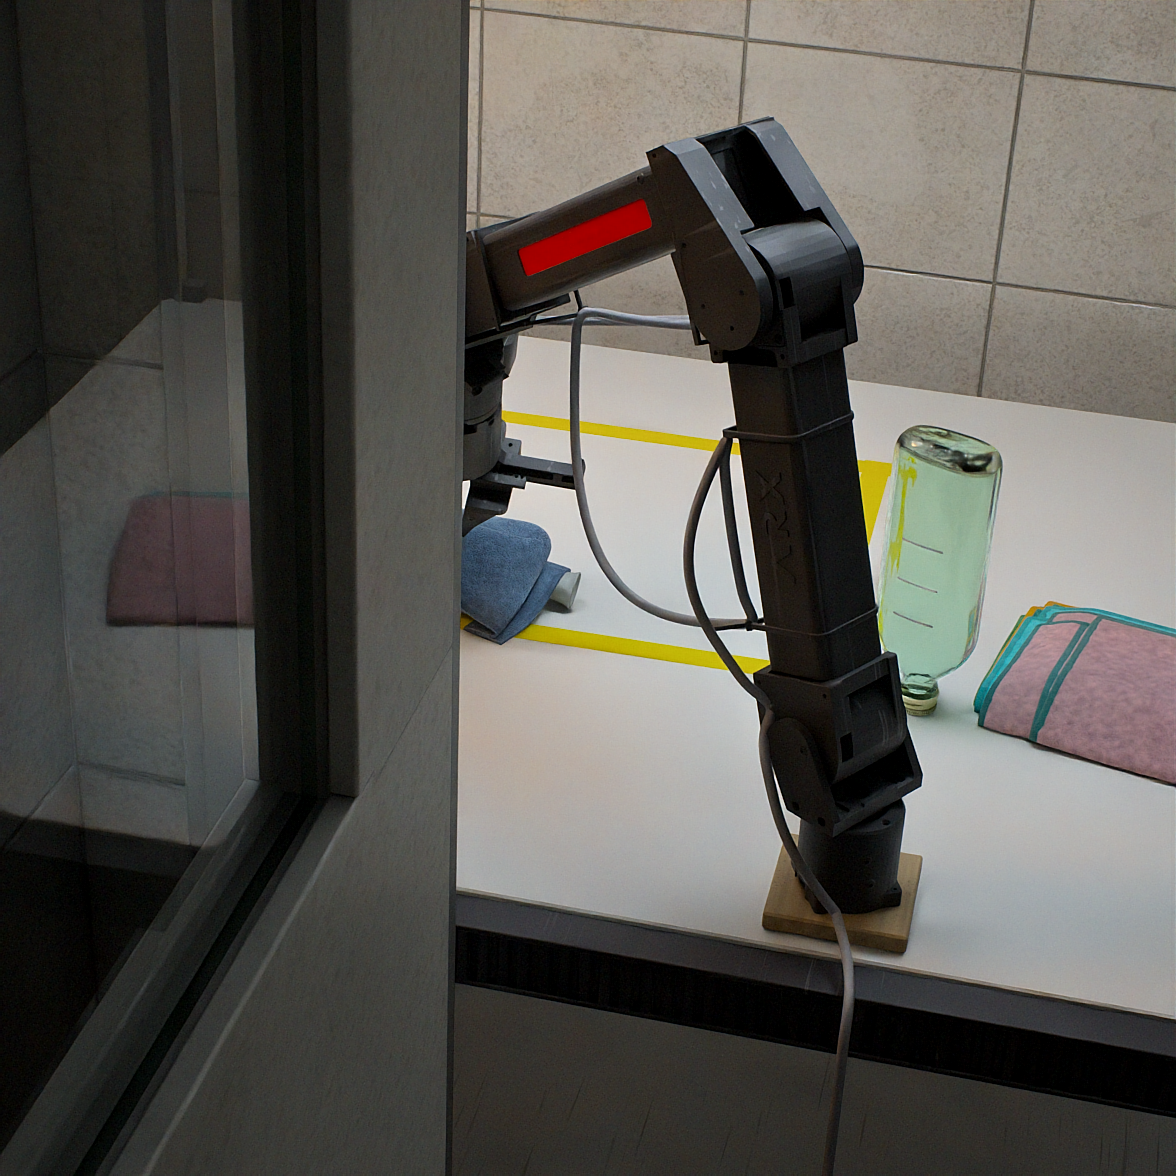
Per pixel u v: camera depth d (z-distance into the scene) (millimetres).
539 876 1390
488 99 2157
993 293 2121
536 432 1933
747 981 1320
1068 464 1923
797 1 2038
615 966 1342
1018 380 2152
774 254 1224
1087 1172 2051
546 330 2255
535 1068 2140
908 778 1348
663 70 2099
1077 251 2079
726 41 2071
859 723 1308
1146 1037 1288
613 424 1953
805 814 1319
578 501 1456
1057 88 2015
